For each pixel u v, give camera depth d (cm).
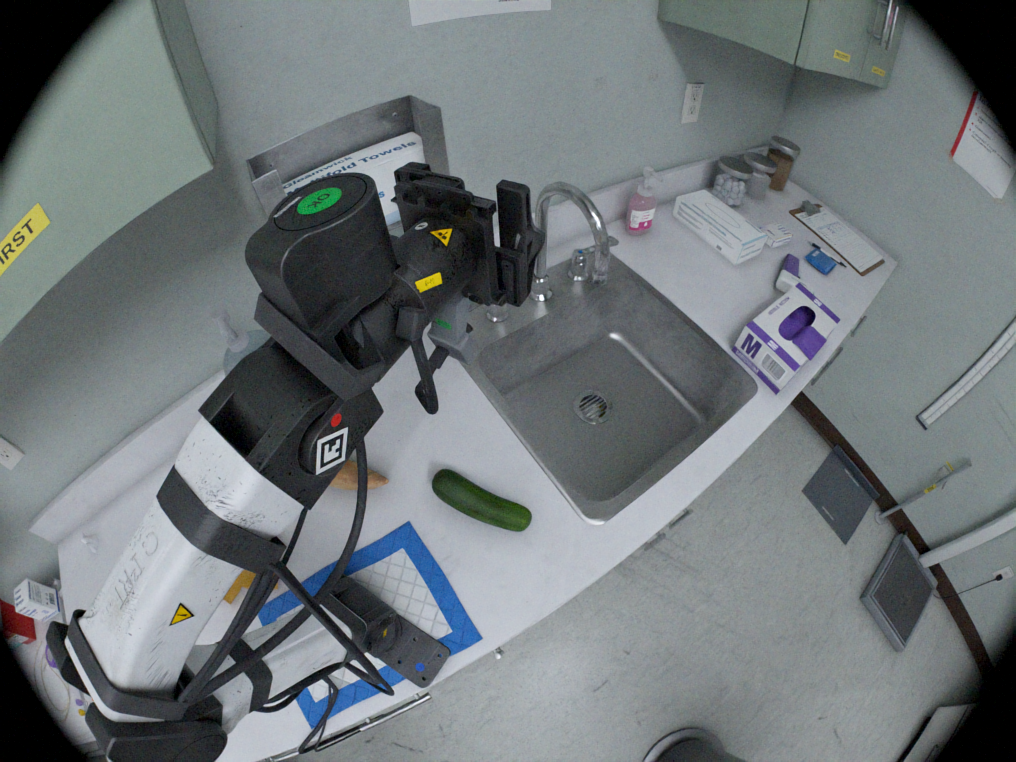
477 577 54.2
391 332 23.1
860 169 89.1
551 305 80.3
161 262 43.9
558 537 56.9
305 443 19.0
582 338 92.4
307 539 57.1
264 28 30.6
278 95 38.9
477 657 48.1
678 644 120.2
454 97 53.9
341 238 16.6
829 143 93.9
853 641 108.2
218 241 48.5
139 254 40.6
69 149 10.9
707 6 46.3
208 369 61.9
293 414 18.3
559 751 102.5
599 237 55.5
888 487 130.7
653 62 65.5
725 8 44.0
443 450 64.9
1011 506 68.4
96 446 52.3
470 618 51.1
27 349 32.7
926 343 94.6
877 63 49.9
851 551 129.0
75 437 47.6
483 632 50.0
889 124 70.1
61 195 12.2
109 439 53.9
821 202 108.6
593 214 54.1
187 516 15.4
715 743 96.2
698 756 81.0
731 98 85.1
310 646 29.6
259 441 17.6
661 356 88.1
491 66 52.4
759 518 142.3
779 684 105.7
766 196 107.0
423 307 24.7
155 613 13.2
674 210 96.1
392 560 55.4
